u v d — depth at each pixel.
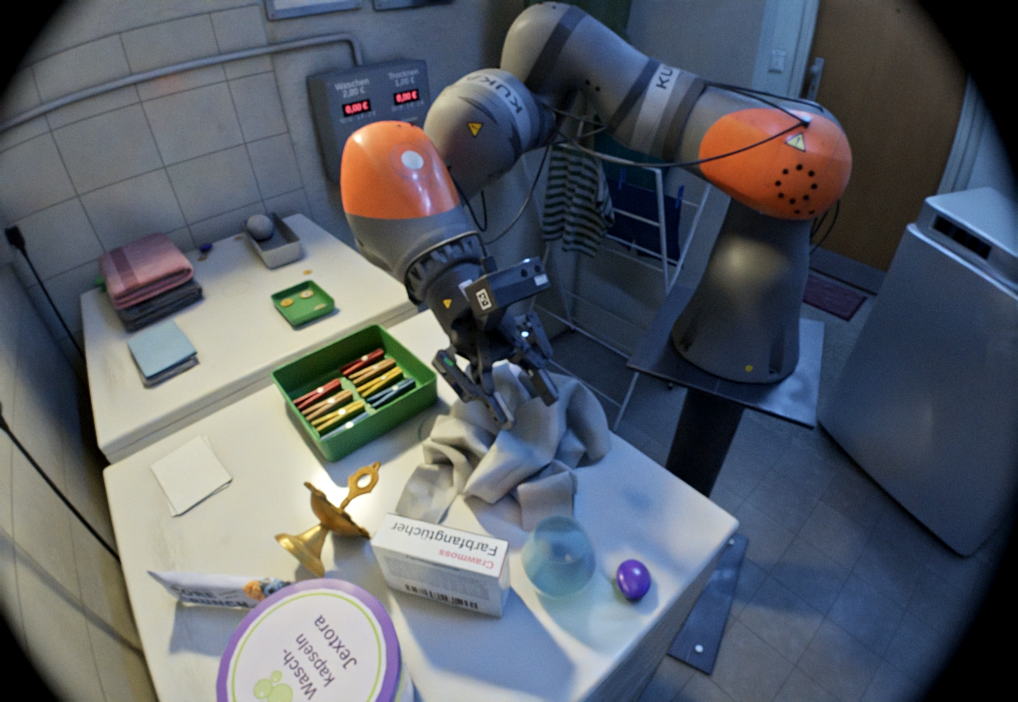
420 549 0.419
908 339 1.401
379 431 0.628
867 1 1.975
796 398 0.801
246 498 0.570
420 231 0.503
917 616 1.256
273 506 0.560
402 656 0.347
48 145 0.868
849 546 1.473
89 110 0.894
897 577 1.366
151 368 0.744
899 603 1.300
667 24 1.460
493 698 0.395
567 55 0.687
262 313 0.894
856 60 2.163
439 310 0.512
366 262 1.032
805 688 1.162
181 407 0.706
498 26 1.447
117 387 0.745
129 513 0.553
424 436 0.636
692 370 0.872
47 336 0.985
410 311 0.919
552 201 1.604
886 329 1.479
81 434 0.920
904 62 1.985
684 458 1.089
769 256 0.757
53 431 0.769
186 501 0.563
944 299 1.255
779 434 1.871
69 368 1.054
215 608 0.462
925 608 1.269
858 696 1.117
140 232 1.076
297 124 1.211
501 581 0.414
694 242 1.756
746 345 0.813
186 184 1.098
